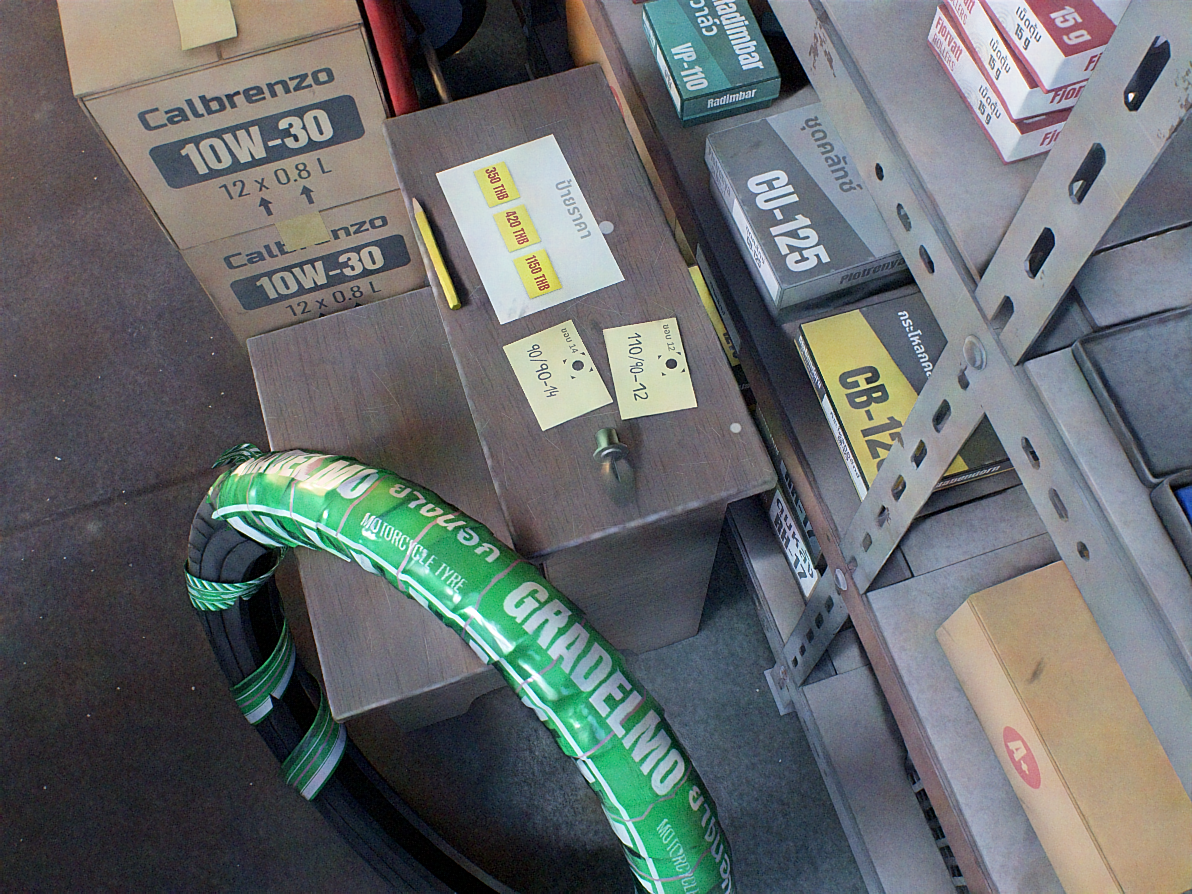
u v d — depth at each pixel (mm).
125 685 1228
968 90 538
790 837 1151
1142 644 455
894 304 858
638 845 724
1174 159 530
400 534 728
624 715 705
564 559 861
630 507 768
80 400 1373
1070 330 500
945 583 808
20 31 1621
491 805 1169
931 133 538
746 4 983
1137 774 666
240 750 1197
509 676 711
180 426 1356
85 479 1330
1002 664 701
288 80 1016
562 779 1179
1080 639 699
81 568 1284
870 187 577
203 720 1211
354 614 998
